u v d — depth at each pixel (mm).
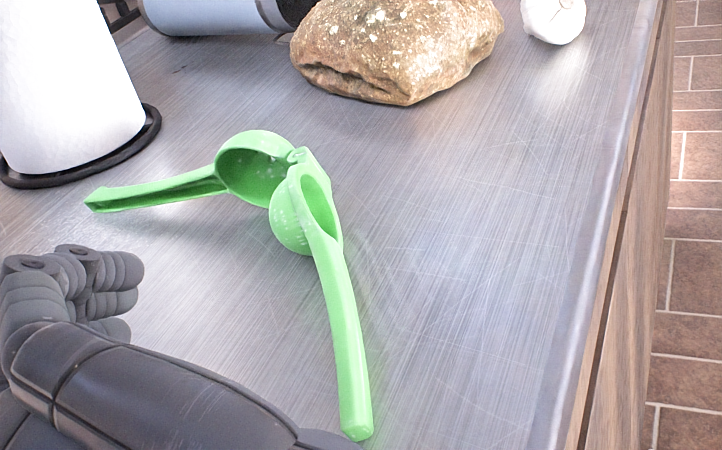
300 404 351
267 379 370
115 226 534
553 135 508
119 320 250
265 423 134
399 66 565
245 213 510
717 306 1587
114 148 626
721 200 1880
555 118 527
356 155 546
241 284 442
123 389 139
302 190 451
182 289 451
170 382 139
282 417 138
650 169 1091
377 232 457
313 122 610
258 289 434
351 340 347
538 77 588
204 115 670
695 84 2397
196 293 444
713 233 1783
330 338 385
